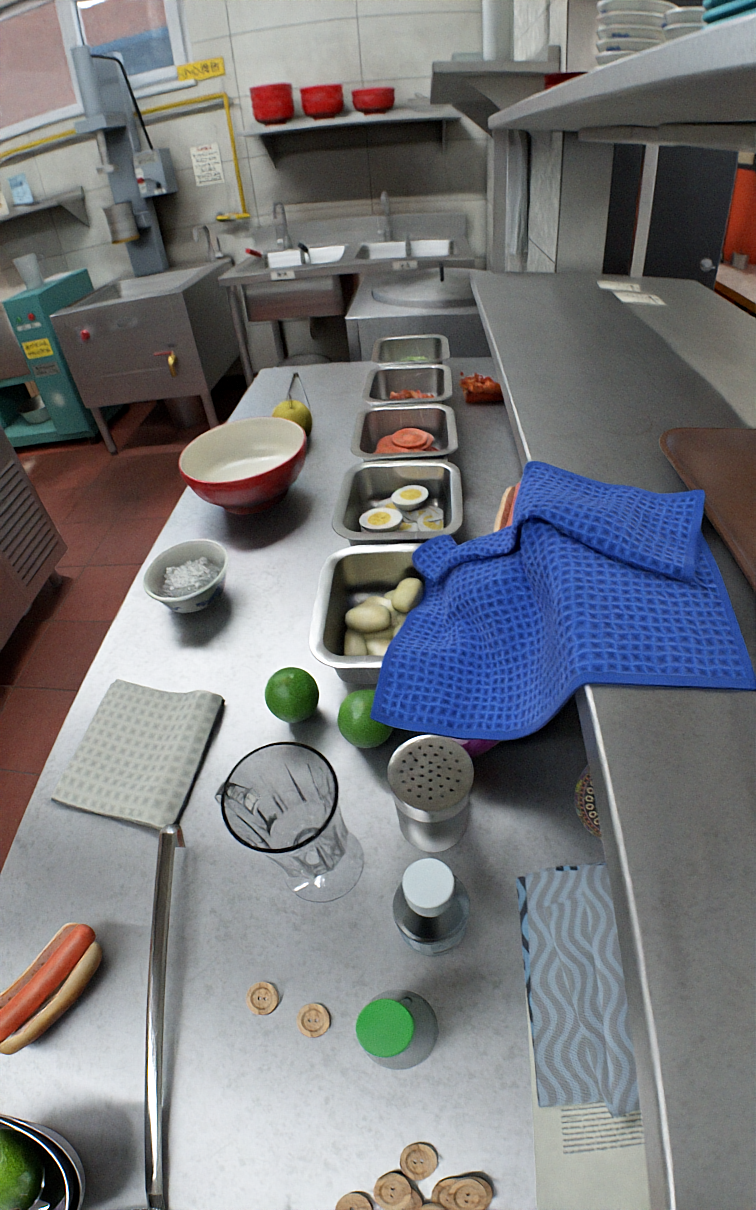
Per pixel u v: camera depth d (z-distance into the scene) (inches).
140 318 82.72
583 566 15.74
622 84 10.44
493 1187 9.33
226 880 15.93
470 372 44.62
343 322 111.43
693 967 7.97
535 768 18.59
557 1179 9.34
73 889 15.40
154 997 12.50
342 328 112.40
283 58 74.16
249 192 91.55
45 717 56.69
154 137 82.49
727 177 40.59
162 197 90.95
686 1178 5.40
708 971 7.88
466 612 20.00
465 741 17.44
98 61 67.07
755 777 10.61
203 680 22.11
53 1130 9.76
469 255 80.89
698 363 28.08
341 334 113.38
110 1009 12.64
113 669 22.65
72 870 15.90
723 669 12.72
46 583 74.62
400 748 15.24
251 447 33.60
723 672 12.65
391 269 80.35
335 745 19.69
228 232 96.99
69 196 84.12
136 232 85.97
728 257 96.79
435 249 94.96
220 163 87.06
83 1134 9.83
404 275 57.68
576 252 43.60
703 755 11.17
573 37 31.02
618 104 13.23
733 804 10.23
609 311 35.47
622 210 43.98
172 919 14.89
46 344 89.87
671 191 42.23
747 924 8.38
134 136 78.43
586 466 20.06
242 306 108.37
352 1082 11.52
